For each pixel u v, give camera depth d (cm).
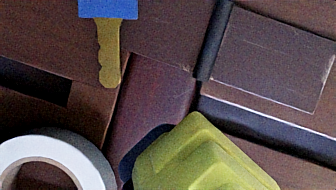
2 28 22.0
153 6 21.6
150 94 22.7
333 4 21.9
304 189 23.7
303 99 22.6
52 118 23.0
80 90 22.7
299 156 23.6
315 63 22.3
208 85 22.6
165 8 21.7
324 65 22.3
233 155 8.7
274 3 21.9
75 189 23.7
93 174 22.0
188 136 8.4
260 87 22.5
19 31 22.1
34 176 23.6
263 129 23.5
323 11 22.0
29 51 22.3
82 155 21.8
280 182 23.7
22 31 22.1
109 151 23.2
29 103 22.8
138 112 22.8
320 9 22.0
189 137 8.4
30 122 23.0
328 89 22.7
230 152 8.7
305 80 22.4
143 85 22.6
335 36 22.2
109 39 21.7
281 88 22.5
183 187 7.5
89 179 22.0
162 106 22.8
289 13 22.0
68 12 21.9
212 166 7.5
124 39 21.9
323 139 23.6
